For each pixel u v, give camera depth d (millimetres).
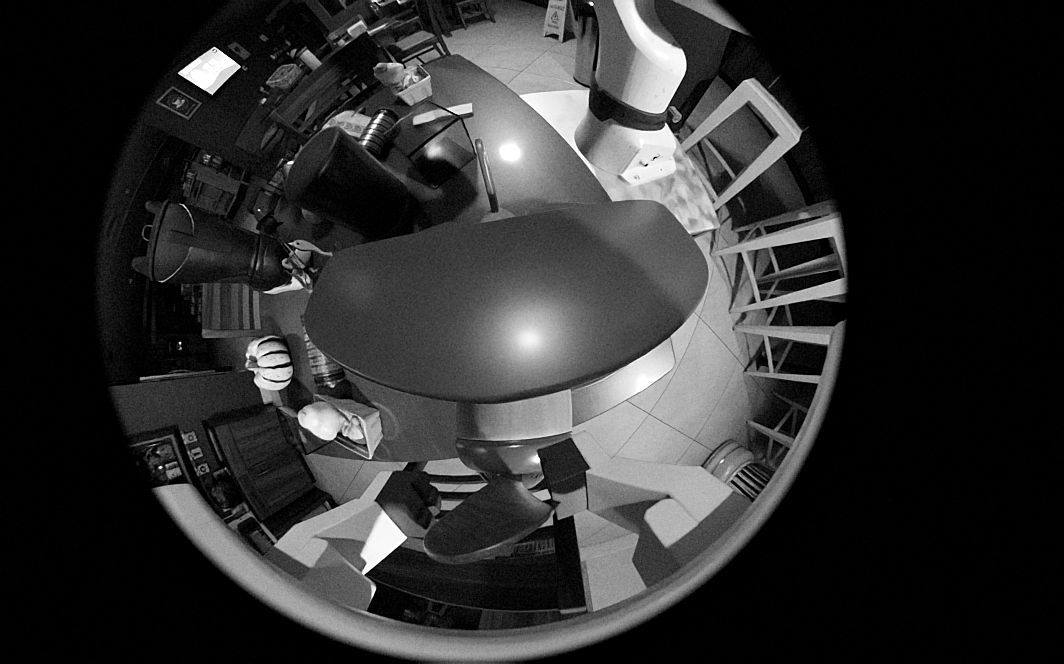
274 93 721
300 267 235
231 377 1095
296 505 847
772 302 275
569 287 62
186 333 2678
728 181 599
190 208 95
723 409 514
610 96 150
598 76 144
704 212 215
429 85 270
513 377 51
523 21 1181
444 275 78
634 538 449
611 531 575
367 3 1737
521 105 251
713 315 647
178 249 82
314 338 76
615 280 59
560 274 66
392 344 66
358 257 103
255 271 215
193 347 2678
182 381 517
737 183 324
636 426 725
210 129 606
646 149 195
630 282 57
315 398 240
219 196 1878
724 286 628
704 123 323
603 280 60
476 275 74
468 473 921
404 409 251
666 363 174
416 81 257
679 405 656
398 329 69
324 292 94
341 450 278
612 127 195
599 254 66
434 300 72
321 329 78
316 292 96
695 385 638
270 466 865
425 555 153
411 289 78
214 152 785
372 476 1075
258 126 1209
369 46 289
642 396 744
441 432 236
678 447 595
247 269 199
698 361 654
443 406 239
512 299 65
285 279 275
